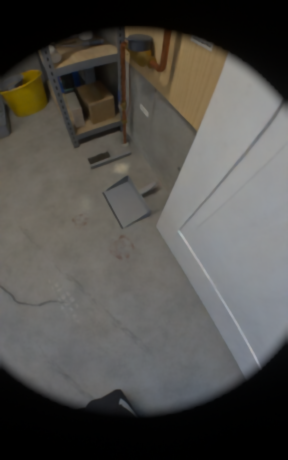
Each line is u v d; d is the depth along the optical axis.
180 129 0.676
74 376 0.703
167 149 0.837
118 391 0.664
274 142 0.232
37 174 1.092
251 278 0.415
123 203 1.021
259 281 0.390
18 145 1.186
